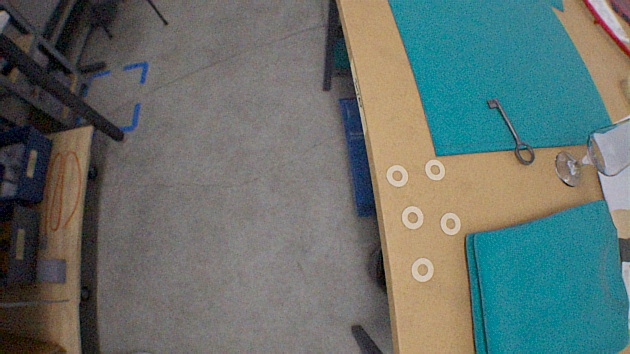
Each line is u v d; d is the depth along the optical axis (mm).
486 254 335
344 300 1143
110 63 1532
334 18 972
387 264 384
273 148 1350
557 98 462
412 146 427
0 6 845
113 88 1469
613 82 495
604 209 357
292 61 1510
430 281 365
